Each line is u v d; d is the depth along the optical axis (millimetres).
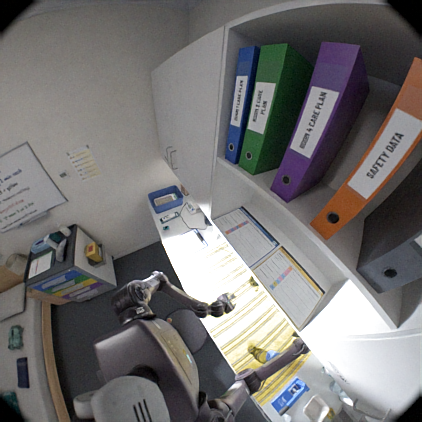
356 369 144
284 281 478
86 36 290
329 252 209
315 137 178
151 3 295
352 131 249
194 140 515
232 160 396
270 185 334
